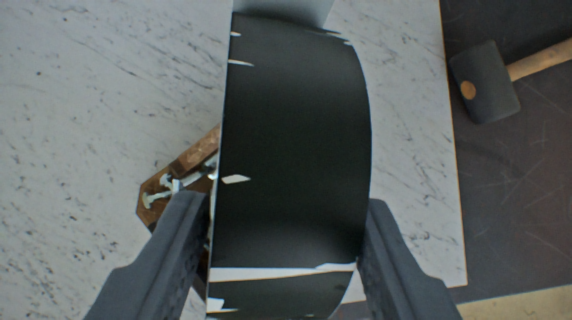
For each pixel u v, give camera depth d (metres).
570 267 0.414
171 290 0.068
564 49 0.399
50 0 0.334
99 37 0.340
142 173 0.338
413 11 0.401
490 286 0.394
